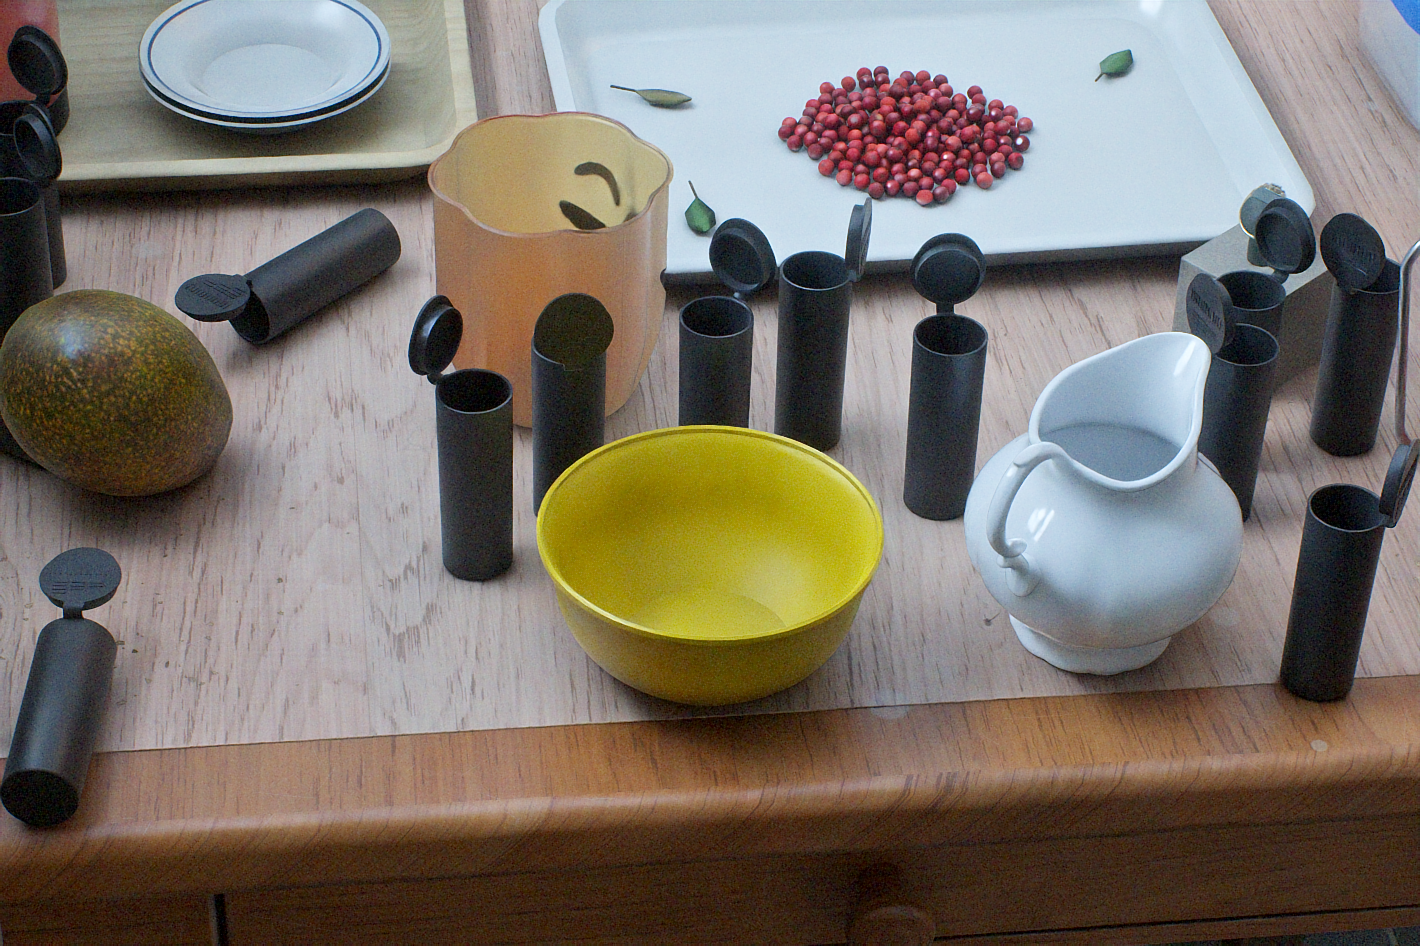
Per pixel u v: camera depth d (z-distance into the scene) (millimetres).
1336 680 1127
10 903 1072
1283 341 1268
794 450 1153
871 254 1313
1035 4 1514
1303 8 1534
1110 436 1167
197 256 1337
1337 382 1231
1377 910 1210
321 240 1300
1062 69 1477
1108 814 1107
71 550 1128
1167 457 1164
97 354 1144
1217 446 1186
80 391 1143
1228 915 1199
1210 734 1119
